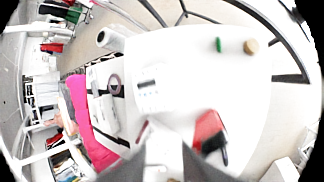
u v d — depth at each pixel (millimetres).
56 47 2683
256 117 133
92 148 1033
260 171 497
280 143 375
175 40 197
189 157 56
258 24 439
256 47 101
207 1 665
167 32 201
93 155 1039
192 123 205
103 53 1489
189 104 204
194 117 202
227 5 567
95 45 1609
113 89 521
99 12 1527
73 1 807
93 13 1670
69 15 1213
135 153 60
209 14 707
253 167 588
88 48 1767
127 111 288
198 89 191
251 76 133
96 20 1584
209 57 171
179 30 188
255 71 126
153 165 277
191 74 194
